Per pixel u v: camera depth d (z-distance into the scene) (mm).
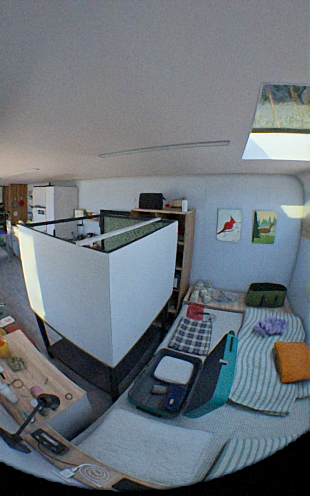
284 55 153
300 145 788
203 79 308
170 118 547
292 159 836
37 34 170
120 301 795
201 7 124
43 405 200
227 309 1483
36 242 1048
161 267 1297
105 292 726
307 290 899
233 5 102
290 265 1407
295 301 1087
